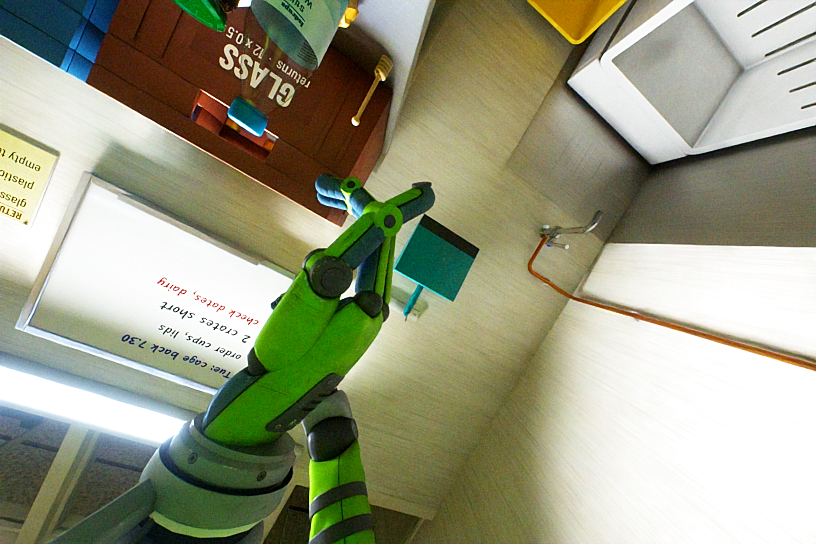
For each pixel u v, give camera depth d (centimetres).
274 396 11.3
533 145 86.7
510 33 78.7
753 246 62.0
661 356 67.6
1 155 61.9
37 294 67.4
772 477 45.5
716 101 79.9
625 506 60.1
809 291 51.6
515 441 93.1
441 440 103.6
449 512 103.8
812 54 65.8
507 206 89.4
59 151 63.9
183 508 9.5
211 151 40.7
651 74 74.1
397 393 95.5
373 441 97.6
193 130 39.8
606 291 90.0
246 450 11.3
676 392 61.7
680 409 59.8
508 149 85.6
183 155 68.9
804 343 49.2
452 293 84.7
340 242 12.0
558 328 100.1
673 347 66.3
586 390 80.0
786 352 50.6
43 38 34.6
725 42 75.9
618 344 78.3
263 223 75.8
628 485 61.3
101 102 63.6
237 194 73.1
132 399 75.9
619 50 67.8
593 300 92.7
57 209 66.1
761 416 49.6
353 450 36.3
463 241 84.7
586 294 96.4
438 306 91.8
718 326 60.8
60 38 34.9
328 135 43.2
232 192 72.8
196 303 75.5
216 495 9.9
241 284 76.8
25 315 67.7
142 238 69.8
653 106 76.3
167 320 74.9
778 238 58.9
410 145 79.4
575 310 97.3
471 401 102.6
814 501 41.3
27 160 62.9
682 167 87.1
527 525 76.4
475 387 101.7
